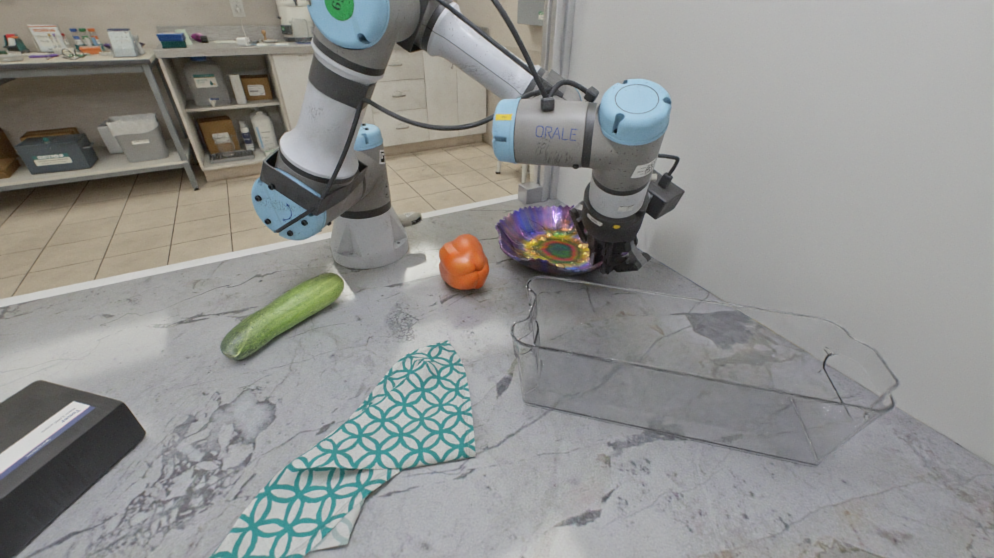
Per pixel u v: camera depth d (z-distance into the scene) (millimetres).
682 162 612
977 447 402
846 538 339
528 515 350
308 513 346
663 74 602
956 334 394
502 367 492
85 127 3029
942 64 358
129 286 618
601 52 696
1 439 344
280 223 508
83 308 573
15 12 2615
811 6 428
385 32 389
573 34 744
